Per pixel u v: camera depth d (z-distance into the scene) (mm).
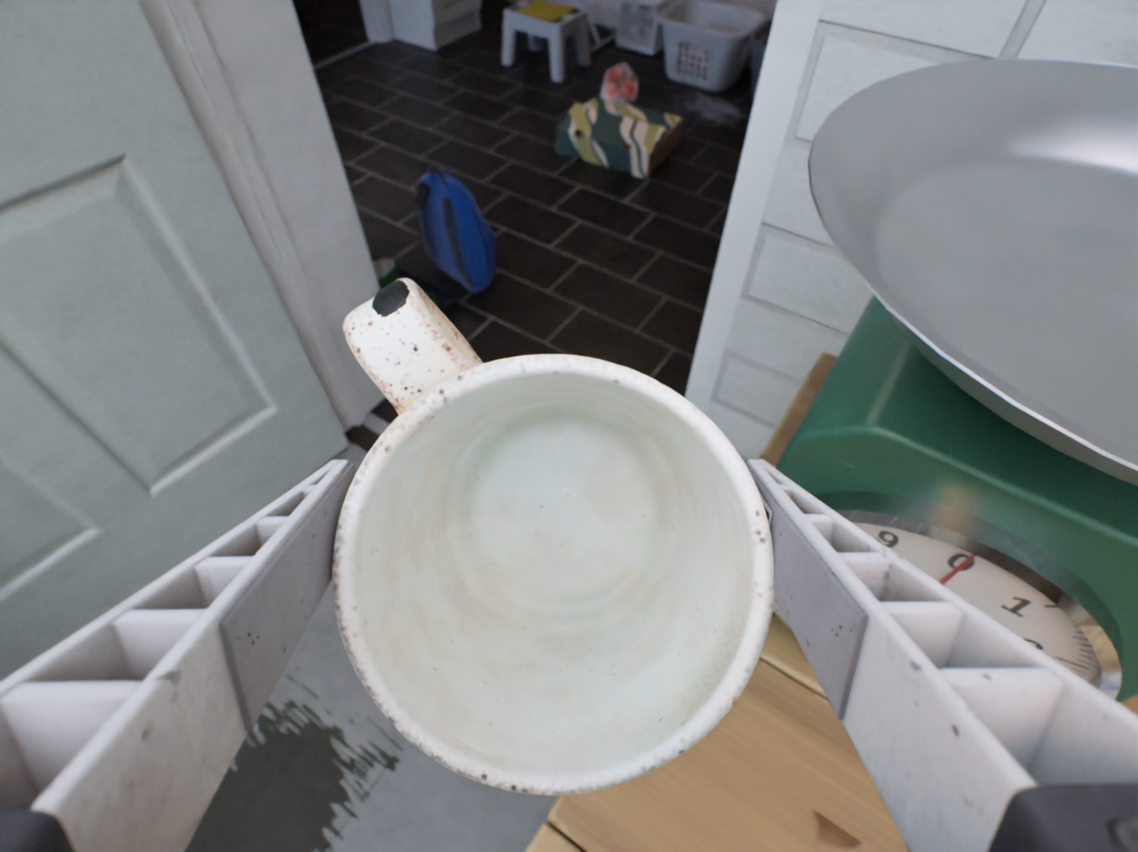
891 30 379
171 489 1213
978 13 351
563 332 1855
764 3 2914
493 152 2526
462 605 180
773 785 344
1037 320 233
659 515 200
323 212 1241
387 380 126
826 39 402
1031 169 287
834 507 277
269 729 1162
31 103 764
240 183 1069
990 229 271
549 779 119
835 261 501
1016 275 251
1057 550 237
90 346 965
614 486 200
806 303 543
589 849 325
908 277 242
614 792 341
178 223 971
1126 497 228
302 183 1171
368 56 3118
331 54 3129
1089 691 71
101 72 802
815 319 549
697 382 690
